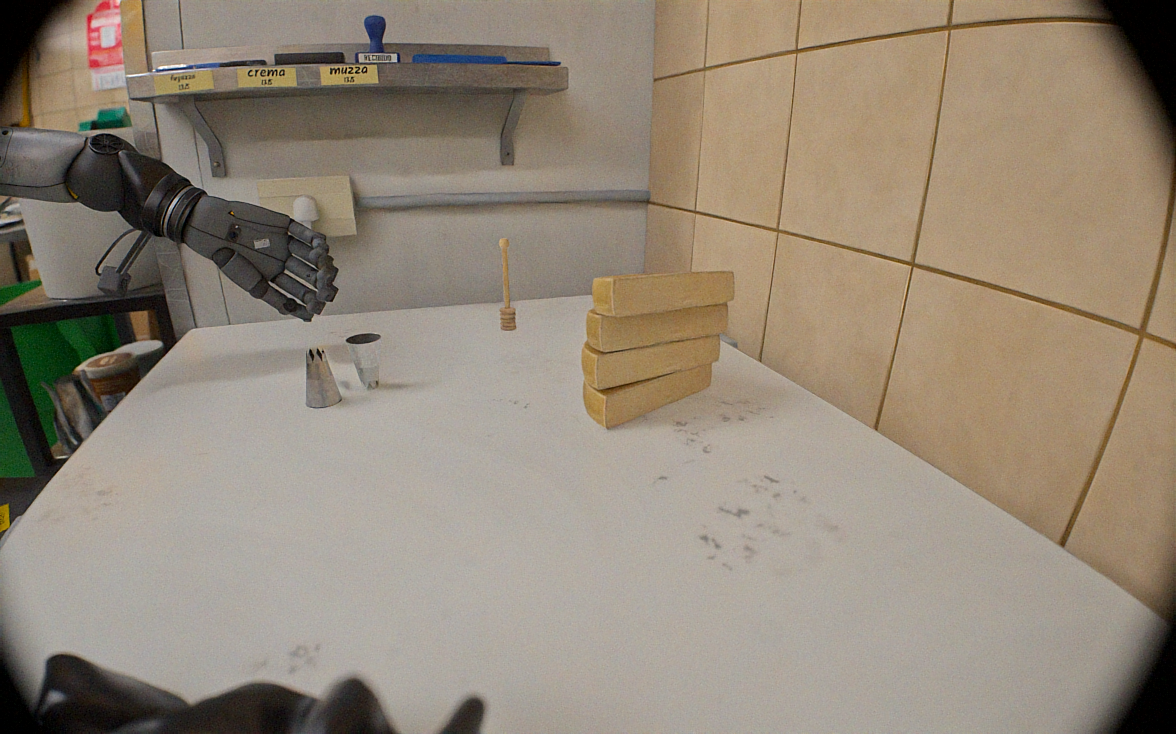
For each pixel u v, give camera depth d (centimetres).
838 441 42.8
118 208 50.2
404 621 26.2
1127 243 30.8
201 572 28.5
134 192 47.9
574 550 31.1
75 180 46.1
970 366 43.6
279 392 50.6
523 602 27.5
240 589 27.6
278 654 24.0
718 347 50.5
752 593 28.1
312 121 77.2
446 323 70.6
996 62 37.2
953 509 34.3
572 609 27.1
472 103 83.2
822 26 53.4
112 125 223.1
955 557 30.1
